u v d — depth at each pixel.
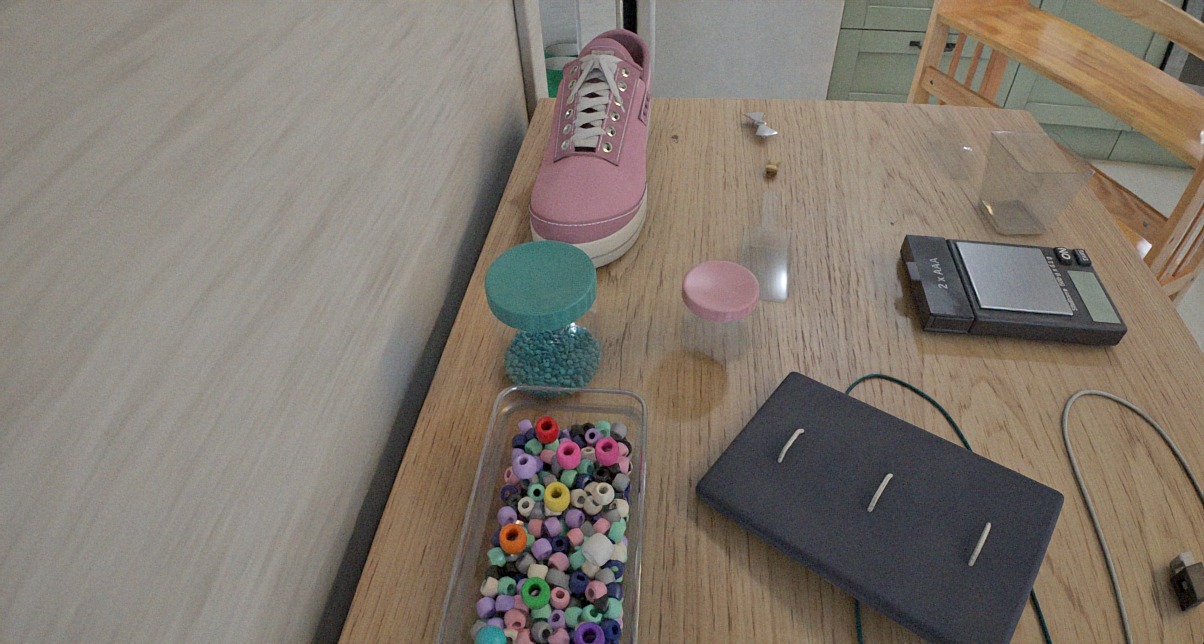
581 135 0.447
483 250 0.462
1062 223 0.447
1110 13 1.610
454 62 0.444
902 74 1.866
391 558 0.293
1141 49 1.661
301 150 0.262
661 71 1.872
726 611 0.266
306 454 0.276
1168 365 0.341
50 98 0.142
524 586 0.238
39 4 0.134
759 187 0.500
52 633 0.142
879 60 1.846
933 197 0.478
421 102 0.389
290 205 0.256
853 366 0.361
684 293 0.353
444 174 0.436
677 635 0.260
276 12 0.236
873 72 1.876
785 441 0.311
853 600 0.265
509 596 0.244
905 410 0.336
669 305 0.408
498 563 0.258
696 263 0.437
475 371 0.376
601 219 0.410
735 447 0.313
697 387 0.357
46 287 0.145
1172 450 0.299
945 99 1.230
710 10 1.722
